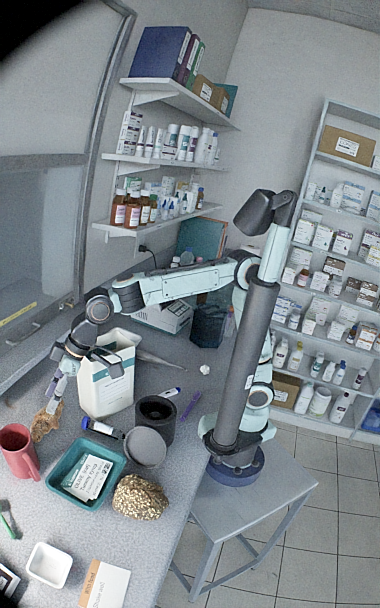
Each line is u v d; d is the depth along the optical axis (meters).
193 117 1.458
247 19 1.397
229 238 2.064
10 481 0.486
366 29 1.304
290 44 1.456
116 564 0.434
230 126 1.612
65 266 0.955
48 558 0.383
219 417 0.663
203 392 0.956
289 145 1.761
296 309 2.000
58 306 0.908
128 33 0.626
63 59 0.500
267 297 0.532
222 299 1.586
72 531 0.458
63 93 0.578
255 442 0.735
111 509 0.538
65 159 0.698
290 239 1.703
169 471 0.674
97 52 0.597
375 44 1.357
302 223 1.697
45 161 0.624
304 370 2.105
